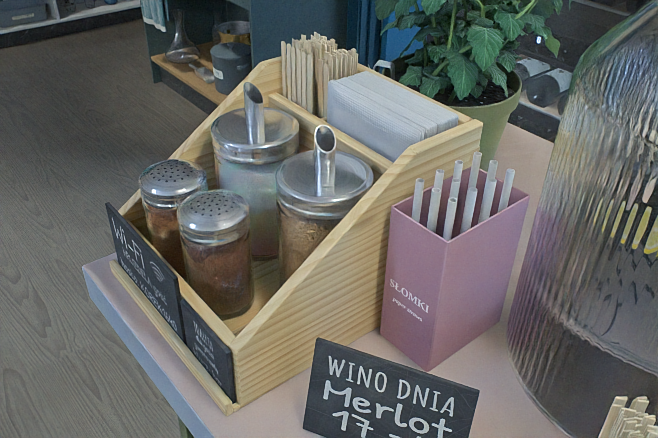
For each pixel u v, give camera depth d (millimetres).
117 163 2999
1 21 3999
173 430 1839
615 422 318
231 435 452
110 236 2555
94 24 4376
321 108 575
